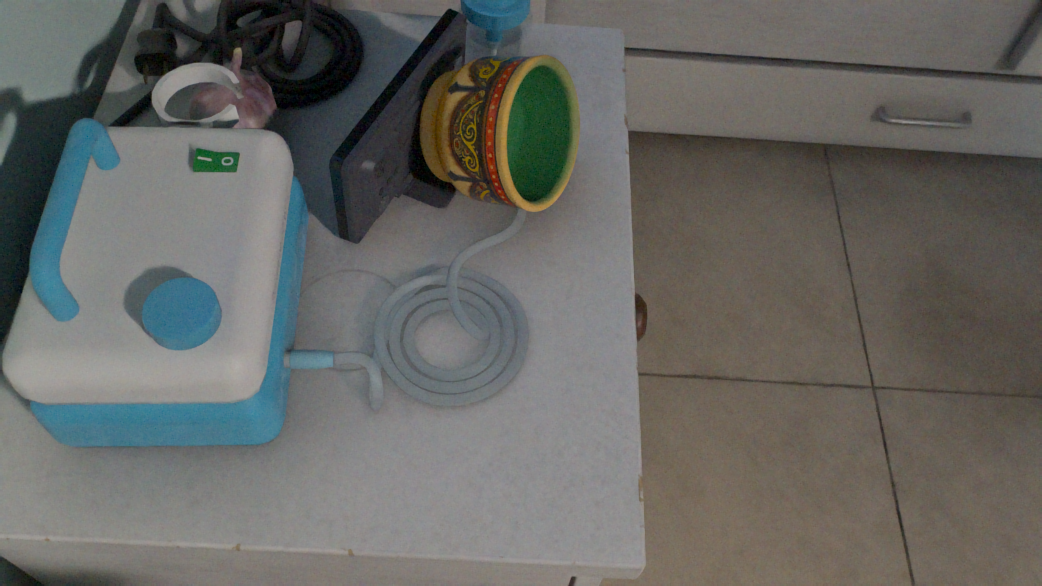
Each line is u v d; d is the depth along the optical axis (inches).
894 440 41.29
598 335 20.36
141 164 17.90
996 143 49.38
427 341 19.99
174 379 15.73
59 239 15.27
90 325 15.86
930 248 47.59
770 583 37.34
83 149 16.30
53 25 22.34
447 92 19.85
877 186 49.75
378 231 21.56
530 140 22.29
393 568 19.70
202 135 18.43
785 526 38.72
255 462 18.21
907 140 49.40
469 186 20.27
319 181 22.28
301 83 23.62
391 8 42.97
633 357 20.11
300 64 24.45
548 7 42.64
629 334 20.43
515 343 20.11
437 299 20.61
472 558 17.49
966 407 42.47
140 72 23.66
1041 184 50.61
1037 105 46.90
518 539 17.69
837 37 43.62
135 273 16.50
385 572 19.98
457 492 18.14
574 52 25.40
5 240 20.74
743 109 47.79
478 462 18.51
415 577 20.25
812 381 42.72
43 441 18.17
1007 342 44.64
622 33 26.05
